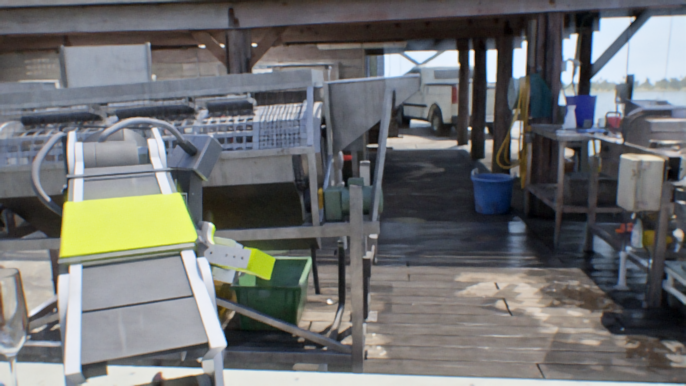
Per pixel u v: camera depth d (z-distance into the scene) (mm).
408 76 2444
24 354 2747
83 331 239
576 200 4744
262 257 547
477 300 3623
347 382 949
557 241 4707
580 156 6753
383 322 3323
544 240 4957
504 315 3389
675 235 4195
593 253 4555
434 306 3541
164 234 322
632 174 3289
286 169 2536
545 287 3827
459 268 4267
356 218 2447
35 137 2670
